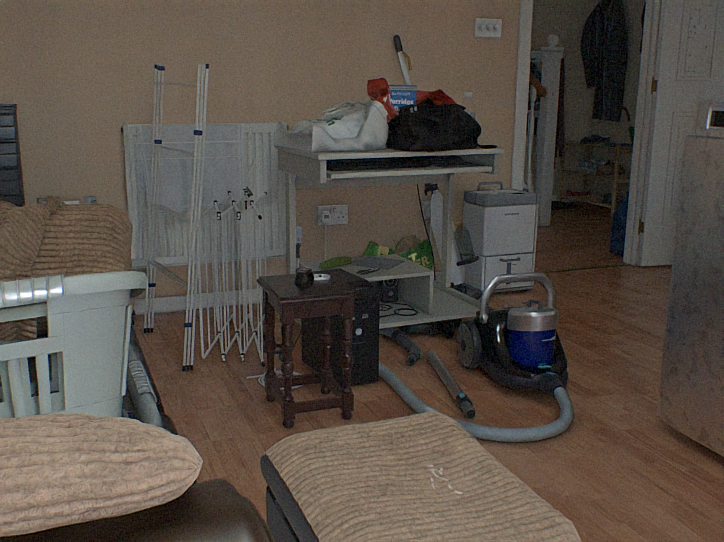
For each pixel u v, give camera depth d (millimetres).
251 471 2124
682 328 2253
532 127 5515
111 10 3207
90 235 2310
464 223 3934
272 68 3500
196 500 948
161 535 870
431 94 3377
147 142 3248
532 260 3908
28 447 839
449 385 2646
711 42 4249
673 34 4176
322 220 3681
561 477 2105
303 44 3527
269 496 1503
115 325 1217
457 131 2976
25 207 2232
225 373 2825
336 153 2838
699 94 4302
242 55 3439
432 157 3403
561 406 2449
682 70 4240
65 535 869
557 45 6467
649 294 3911
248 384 2725
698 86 4289
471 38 3822
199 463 881
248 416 2468
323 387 2627
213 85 3422
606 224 5799
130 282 1203
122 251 2356
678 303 2263
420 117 2934
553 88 5468
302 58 3539
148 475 841
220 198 3421
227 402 2573
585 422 2444
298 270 2347
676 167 4366
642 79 4315
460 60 3826
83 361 1173
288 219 3179
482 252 3795
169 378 2774
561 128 6537
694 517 1917
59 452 844
